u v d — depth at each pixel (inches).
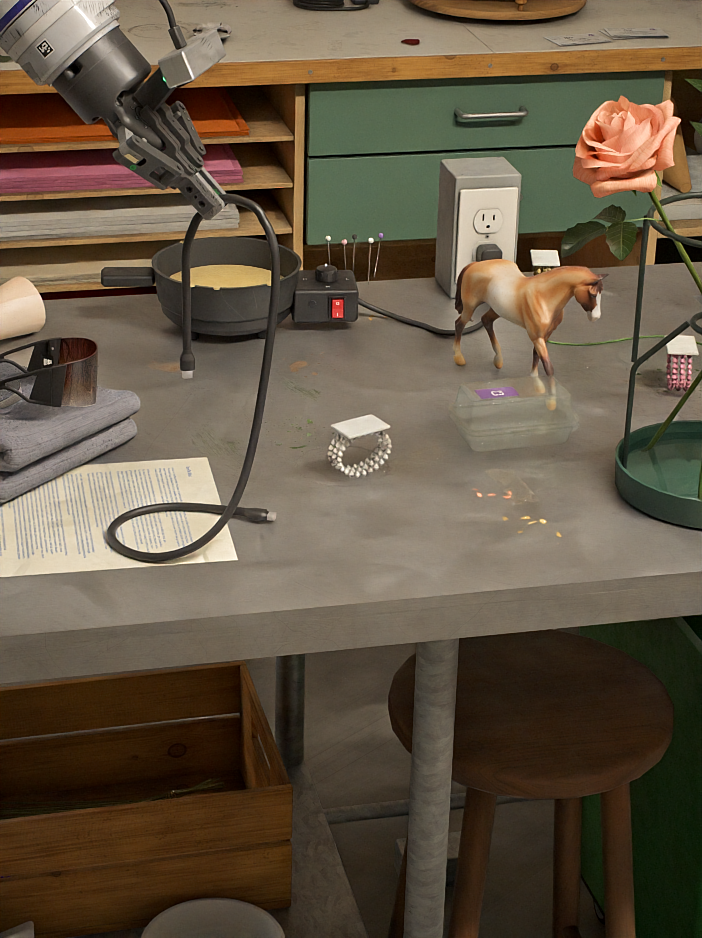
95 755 98.28
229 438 78.08
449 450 77.60
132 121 65.80
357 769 119.65
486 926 106.80
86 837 87.29
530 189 142.67
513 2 145.22
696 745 86.83
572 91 140.12
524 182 142.33
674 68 139.65
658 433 75.83
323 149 137.84
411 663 84.31
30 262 141.23
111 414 75.60
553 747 78.90
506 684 83.00
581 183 143.36
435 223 142.16
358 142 138.19
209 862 89.50
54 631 64.60
